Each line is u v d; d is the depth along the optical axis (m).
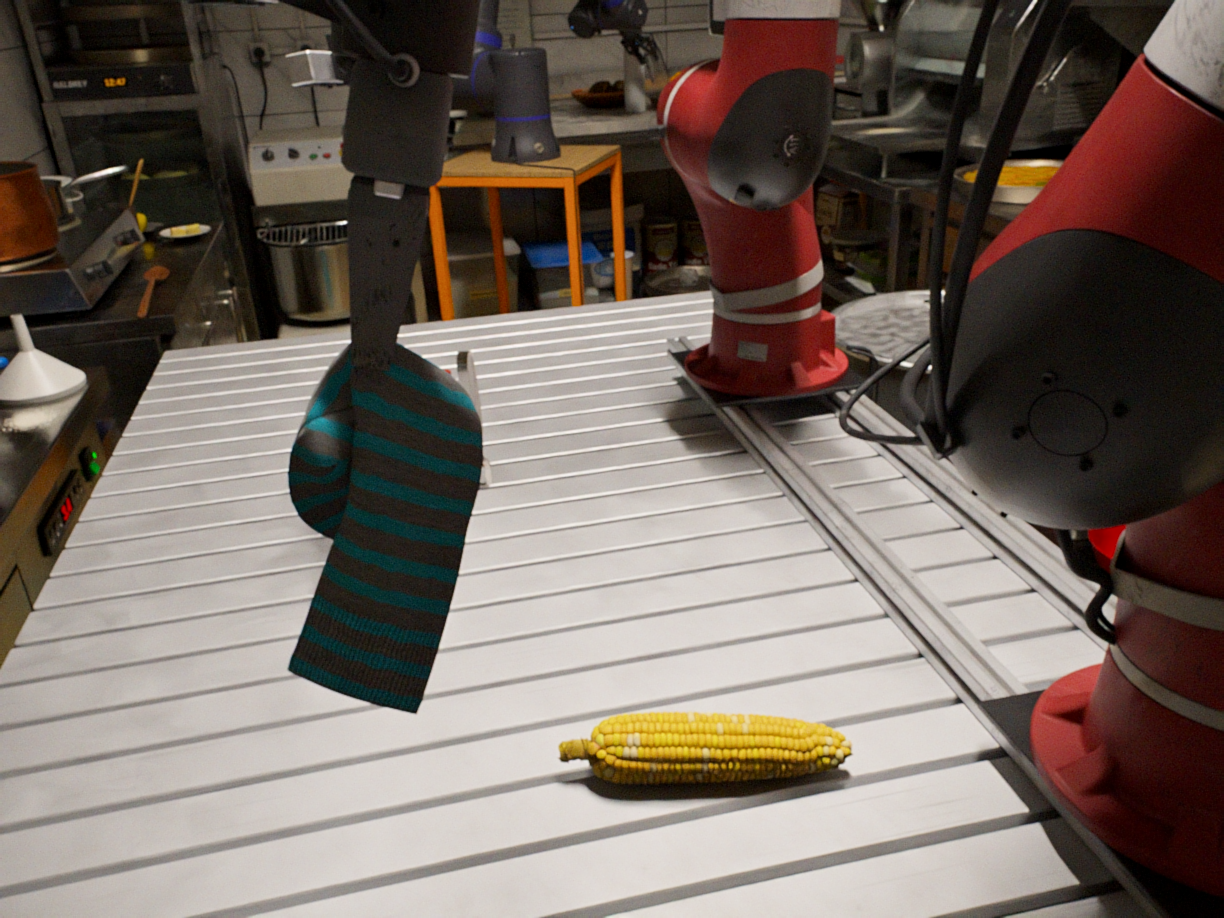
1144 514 0.407
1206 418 0.363
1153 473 0.382
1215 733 0.576
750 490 1.114
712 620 0.895
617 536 1.036
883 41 3.086
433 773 0.739
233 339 2.801
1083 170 0.363
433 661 0.482
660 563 0.985
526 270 4.326
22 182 1.961
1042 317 0.373
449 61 0.387
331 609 0.469
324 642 0.473
